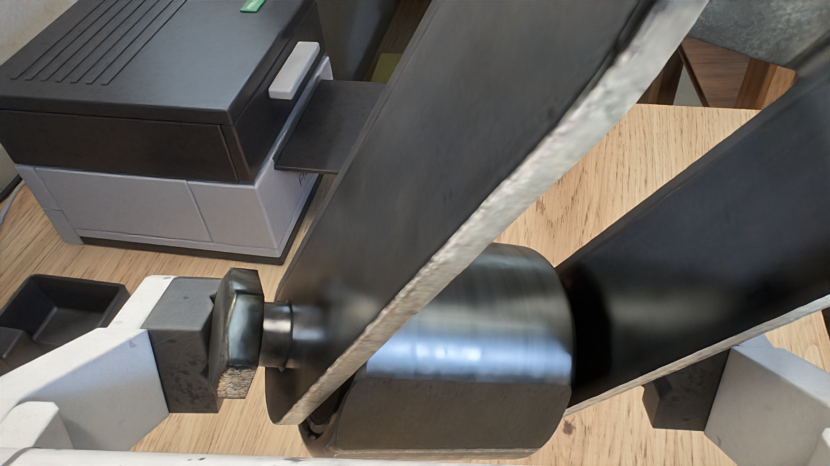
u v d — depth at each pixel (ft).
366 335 0.215
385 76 5.091
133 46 1.554
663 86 3.879
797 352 1.409
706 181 0.272
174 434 1.372
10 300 1.441
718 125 1.977
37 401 0.278
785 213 0.237
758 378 0.298
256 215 1.558
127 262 1.739
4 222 1.887
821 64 0.230
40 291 1.521
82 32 1.618
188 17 1.641
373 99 1.737
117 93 1.410
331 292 0.253
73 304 1.547
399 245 0.191
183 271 1.702
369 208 0.221
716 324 0.259
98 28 1.626
